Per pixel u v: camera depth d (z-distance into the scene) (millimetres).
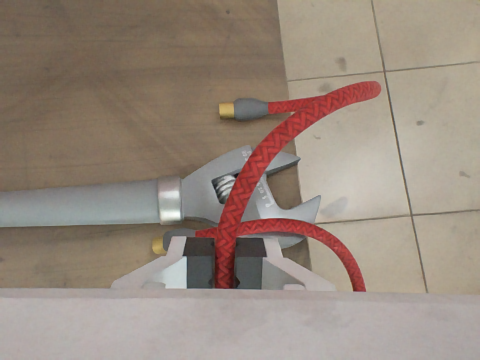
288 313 80
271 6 247
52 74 238
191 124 230
